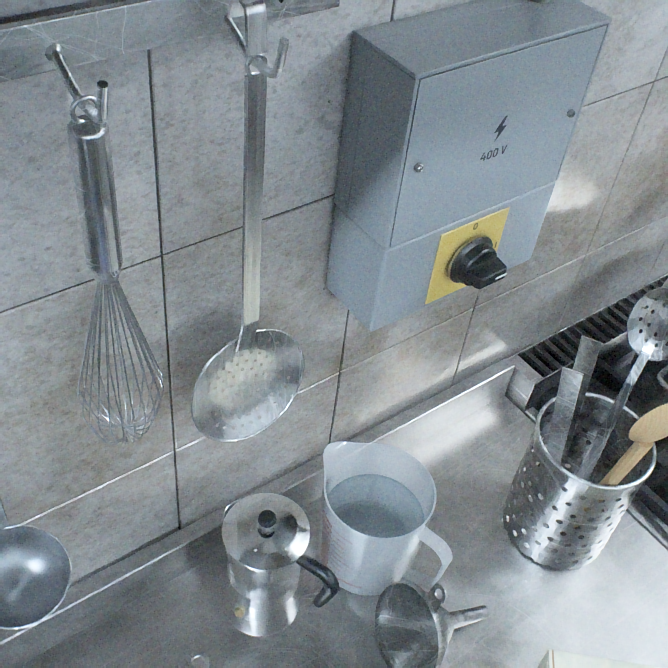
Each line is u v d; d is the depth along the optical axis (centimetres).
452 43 62.9
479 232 77.0
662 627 96.0
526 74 66.5
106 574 87.9
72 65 48.4
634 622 96.1
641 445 81.7
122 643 88.9
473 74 62.6
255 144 55.3
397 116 62.3
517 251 83.9
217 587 94.4
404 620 92.0
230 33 52.1
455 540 101.6
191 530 92.4
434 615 84.5
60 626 86.4
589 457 100.3
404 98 60.9
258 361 72.4
